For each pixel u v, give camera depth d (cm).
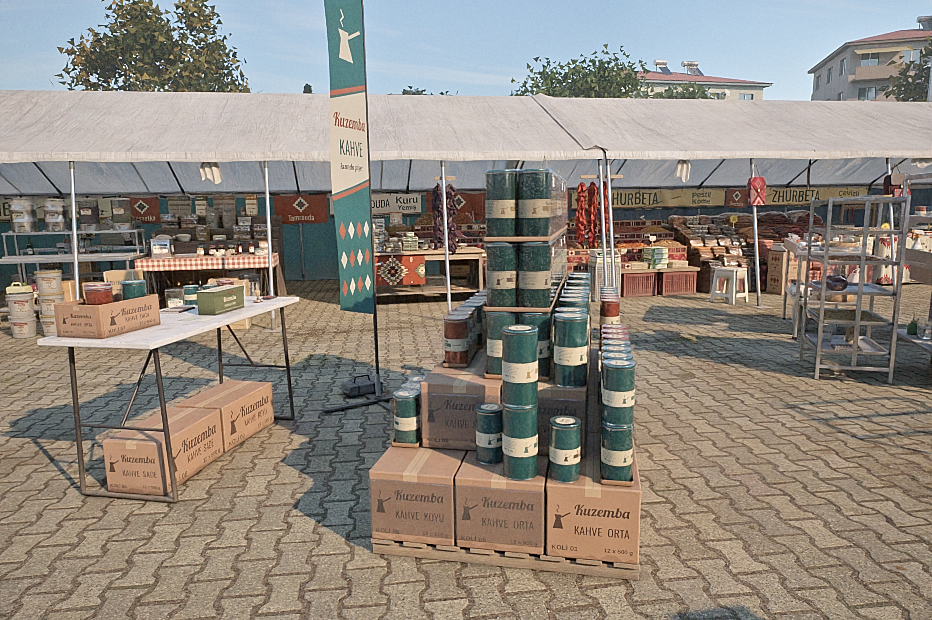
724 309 791.0
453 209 756.0
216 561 241.8
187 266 795.6
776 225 1055.5
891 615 203.4
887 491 290.1
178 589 224.2
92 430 390.4
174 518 276.1
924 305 793.7
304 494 297.2
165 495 298.7
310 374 513.2
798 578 224.3
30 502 293.9
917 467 315.6
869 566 230.8
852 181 1343.6
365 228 407.3
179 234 858.6
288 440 367.1
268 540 256.5
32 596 221.8
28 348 631.8
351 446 356.6
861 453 333.7
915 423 377.1
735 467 319.0
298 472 322.3
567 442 221.5
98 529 268.3
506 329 221.5
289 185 1142.9
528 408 222.2
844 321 463.5
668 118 920.6
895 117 996.3
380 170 1124.3
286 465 331.7
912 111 1030.2
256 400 377.9
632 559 221.7
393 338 648.7
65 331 280.6
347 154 381.4
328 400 443.2
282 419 403.1
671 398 433.5
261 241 842.3
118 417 413.6
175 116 808.4
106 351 611.5
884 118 993.8
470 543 234.0
